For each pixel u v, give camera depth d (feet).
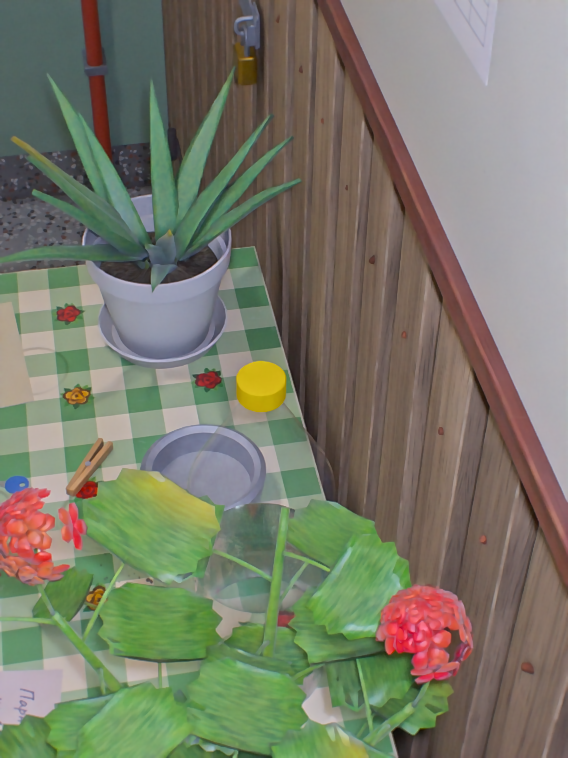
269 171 5.051
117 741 2.172
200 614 2.760
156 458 4.071
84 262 9.201
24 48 8.883
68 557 3.918
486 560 2.715
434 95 2.493
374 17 2.879
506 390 2.225
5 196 9.687
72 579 3.804
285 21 4.238
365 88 2.917
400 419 3.332
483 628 2.801
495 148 2.177
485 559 2.721
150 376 4.487
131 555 2.450
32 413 4.351
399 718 2.394
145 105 9.376
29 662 3.651
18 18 8.722
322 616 2.495
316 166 4.017
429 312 2.981
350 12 3.103
